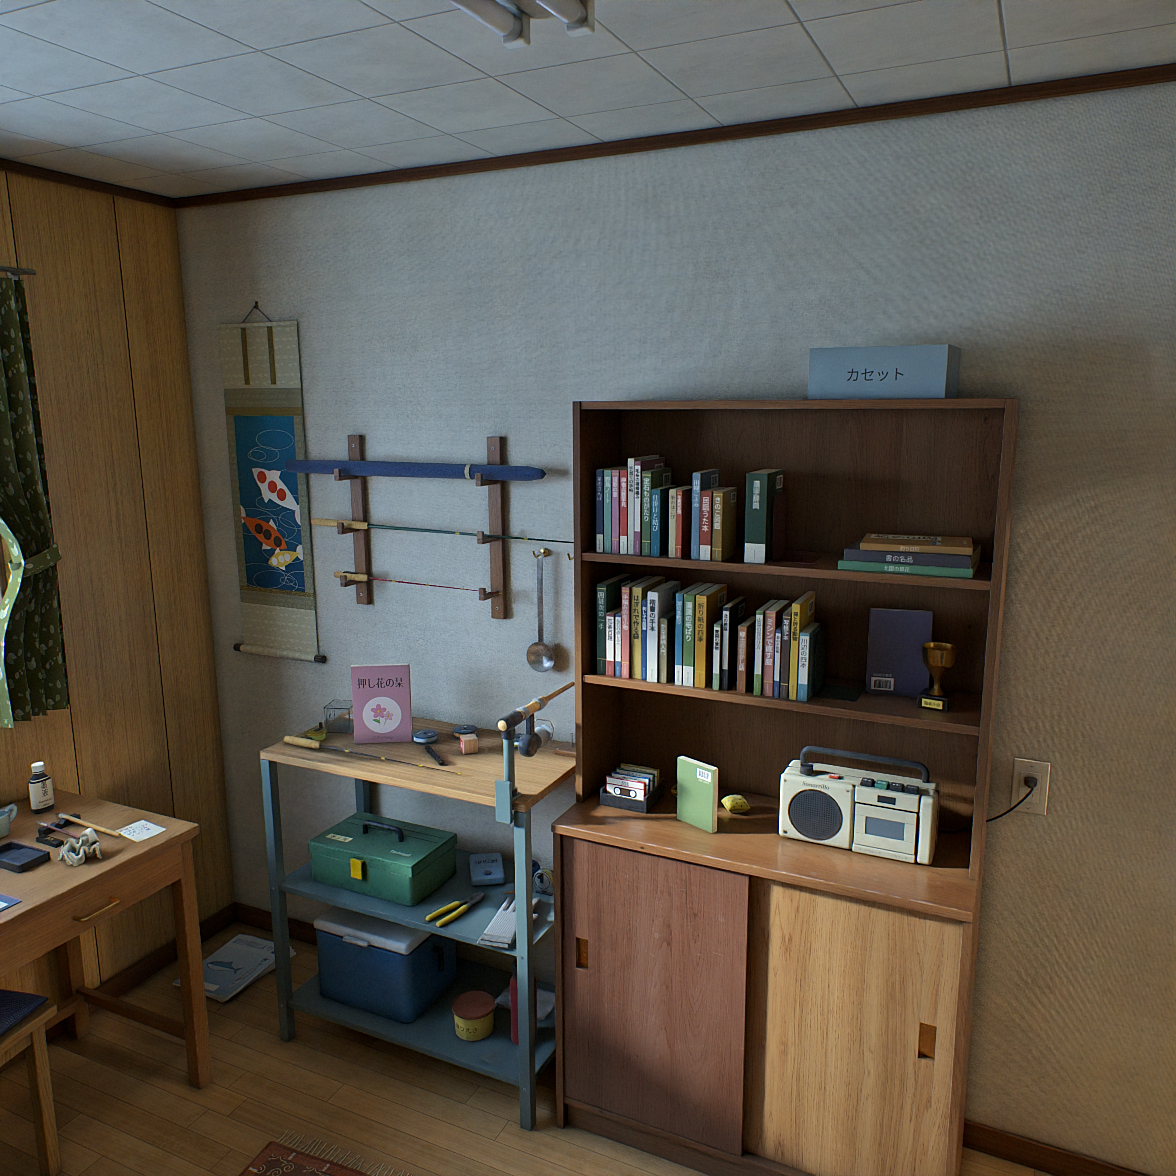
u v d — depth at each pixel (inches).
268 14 61.46
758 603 92.64
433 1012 106.93
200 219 115.86
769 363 89.15
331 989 108.96
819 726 92.17
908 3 60.35
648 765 101.13
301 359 113.00
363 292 107.49
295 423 114.73
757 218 87.31
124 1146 94.85
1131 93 73.64
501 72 72.26
